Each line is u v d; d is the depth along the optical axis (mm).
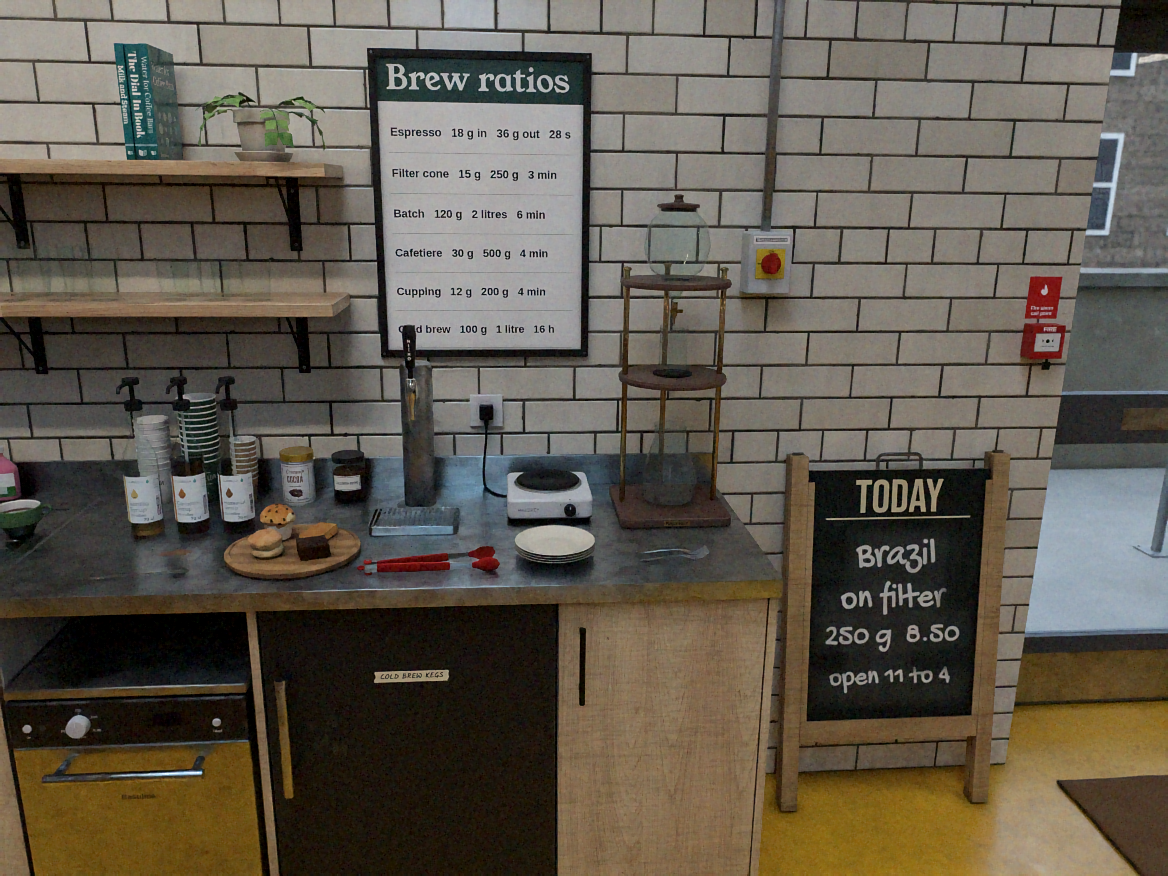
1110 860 2376
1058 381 2462
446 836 1945
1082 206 2341
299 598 1756
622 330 2328
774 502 2486
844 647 2494
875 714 2529
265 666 1808
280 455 2200
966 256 2351
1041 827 2497
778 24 2141
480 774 1912
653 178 2236
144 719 1799
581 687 1829
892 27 2189
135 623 2047
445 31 2111
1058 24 2219
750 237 2219
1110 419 2836
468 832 1947
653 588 1811
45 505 2036
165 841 1879
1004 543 2484
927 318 2386
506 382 2339
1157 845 2415
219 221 2180
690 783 1960
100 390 2260
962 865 2352
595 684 1879
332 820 1912
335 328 2268
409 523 2101
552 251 2252
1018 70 2240
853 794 2625
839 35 2184
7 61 2053
